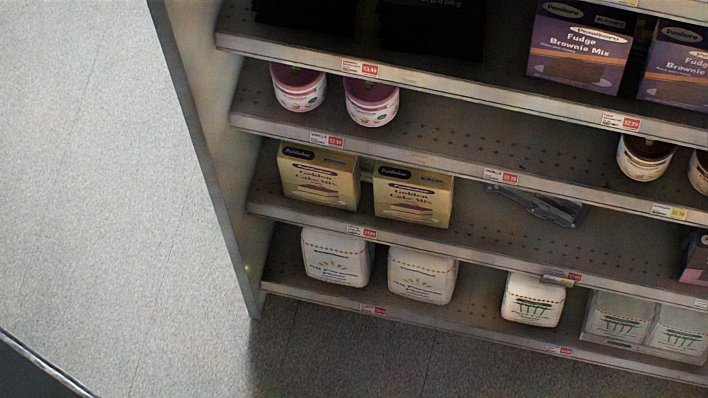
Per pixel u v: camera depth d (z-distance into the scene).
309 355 3.273
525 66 2.238
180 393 3.253
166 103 3.497
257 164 2.859
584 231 2.788
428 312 3.141
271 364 3.269
